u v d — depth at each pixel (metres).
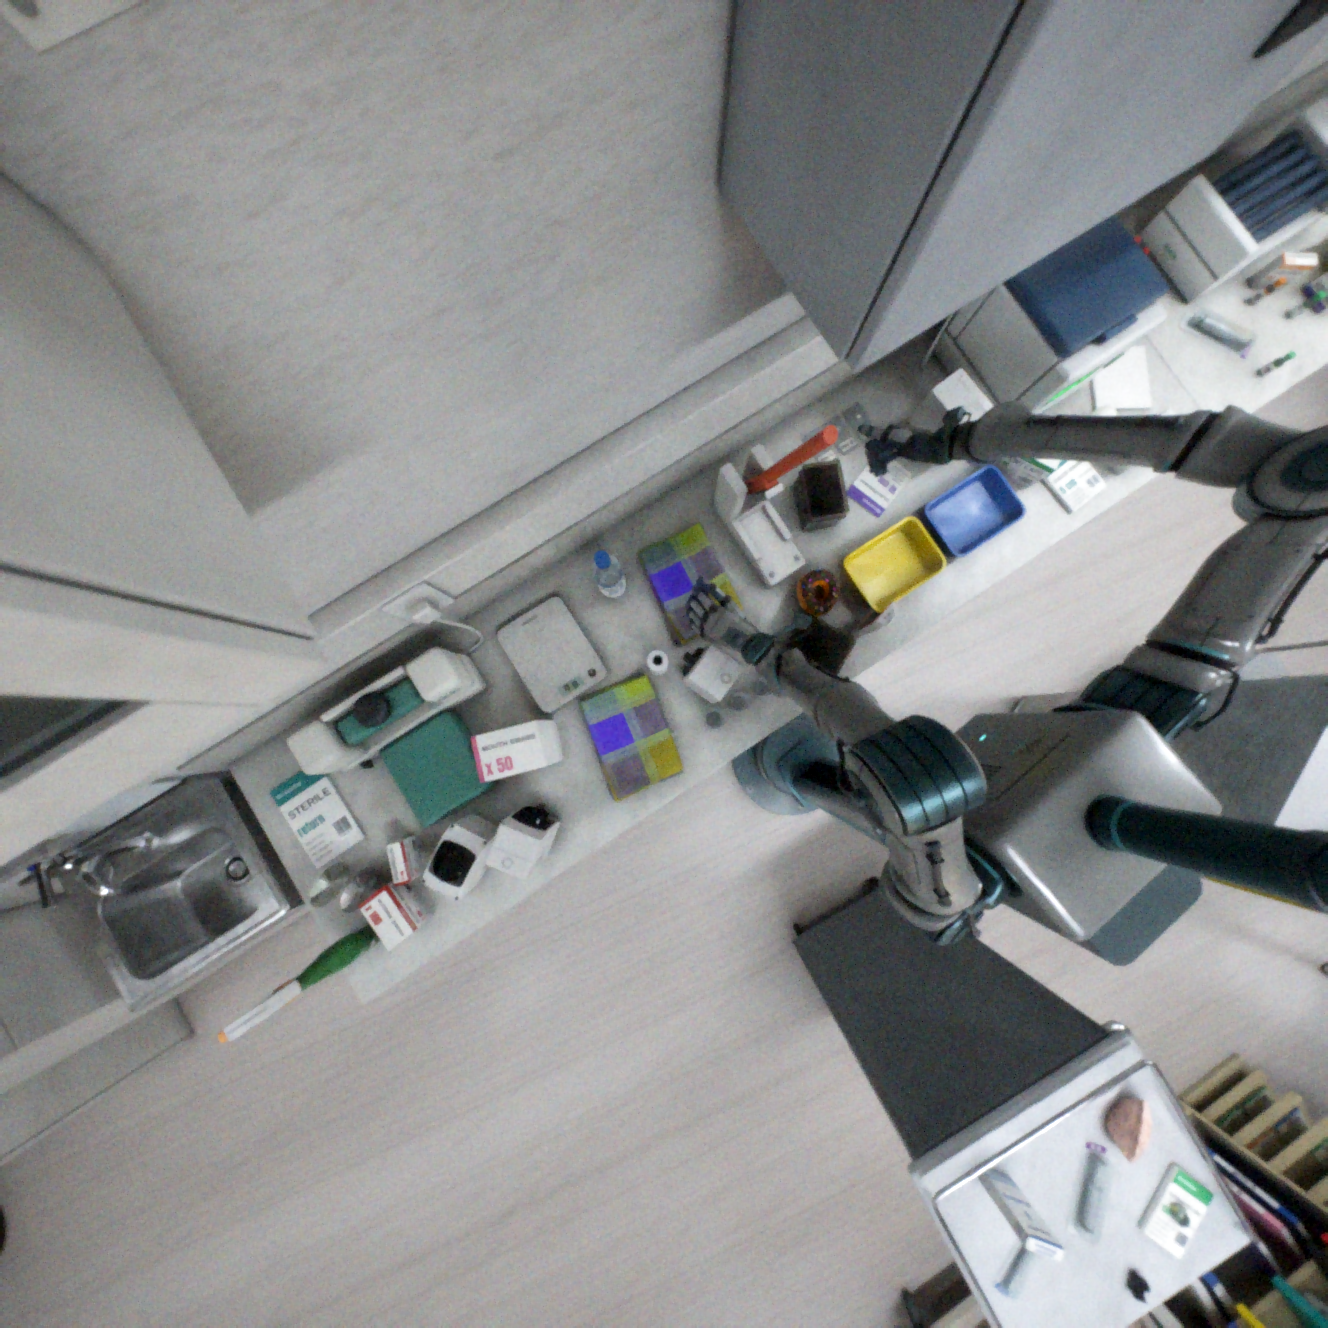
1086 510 0.865
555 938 1.646
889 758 0.316
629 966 1.643
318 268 0.296
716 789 1.699
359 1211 1.562
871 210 0.290
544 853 0.748
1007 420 0.581
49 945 0.850
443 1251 1.557
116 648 0.137
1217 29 0.256
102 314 0.208
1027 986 0.955
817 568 0.846
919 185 0.259
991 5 0.197
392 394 0.398
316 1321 1.533
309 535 0.481
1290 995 1.679
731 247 0.467
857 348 0.362
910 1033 0.994
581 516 0.691
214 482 0.212
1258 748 0.964
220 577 0.179
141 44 0.198
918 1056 0.936
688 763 0.812
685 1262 1.569
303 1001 1.612
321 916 0.780
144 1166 1.561
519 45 0.261
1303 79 0.857
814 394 0.838
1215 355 0.895
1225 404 0.887
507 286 0.374
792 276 0.377
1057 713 0.533
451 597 0.672
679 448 0.680
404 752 0.755
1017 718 0.586
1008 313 0.732
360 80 0.240
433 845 0.793
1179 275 0.890
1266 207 0.829
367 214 0.287
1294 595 0.423
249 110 0.228
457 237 0.325
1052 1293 0.741
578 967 1.639
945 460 0.668
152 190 0.233
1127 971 1.675
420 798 0.750
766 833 1.690
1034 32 0.192
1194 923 1.693
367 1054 1.603
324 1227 1.556
